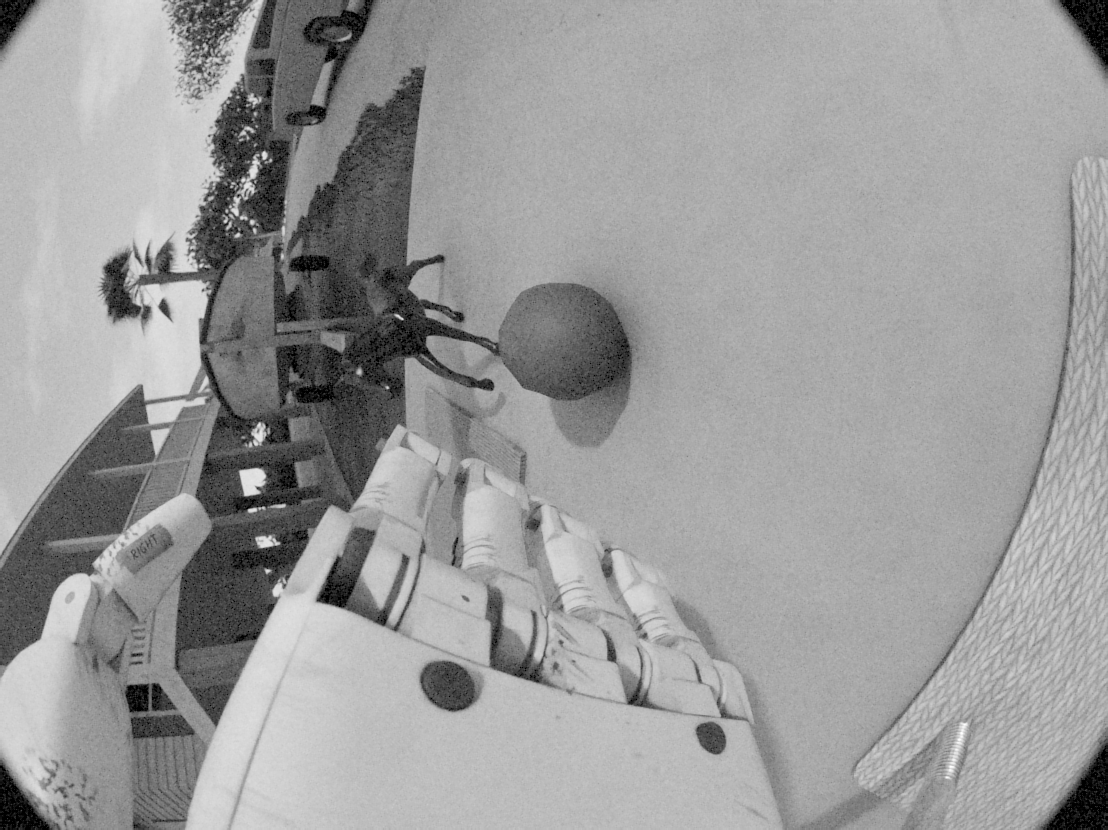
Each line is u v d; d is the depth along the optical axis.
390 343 0.234
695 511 0.159
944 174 0.068
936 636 0.079
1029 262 0.053
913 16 0.054
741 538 0.142
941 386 0.082
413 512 0.067
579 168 0.187
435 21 0.317
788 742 0.120
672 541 0.170
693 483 0.159
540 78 0.200
